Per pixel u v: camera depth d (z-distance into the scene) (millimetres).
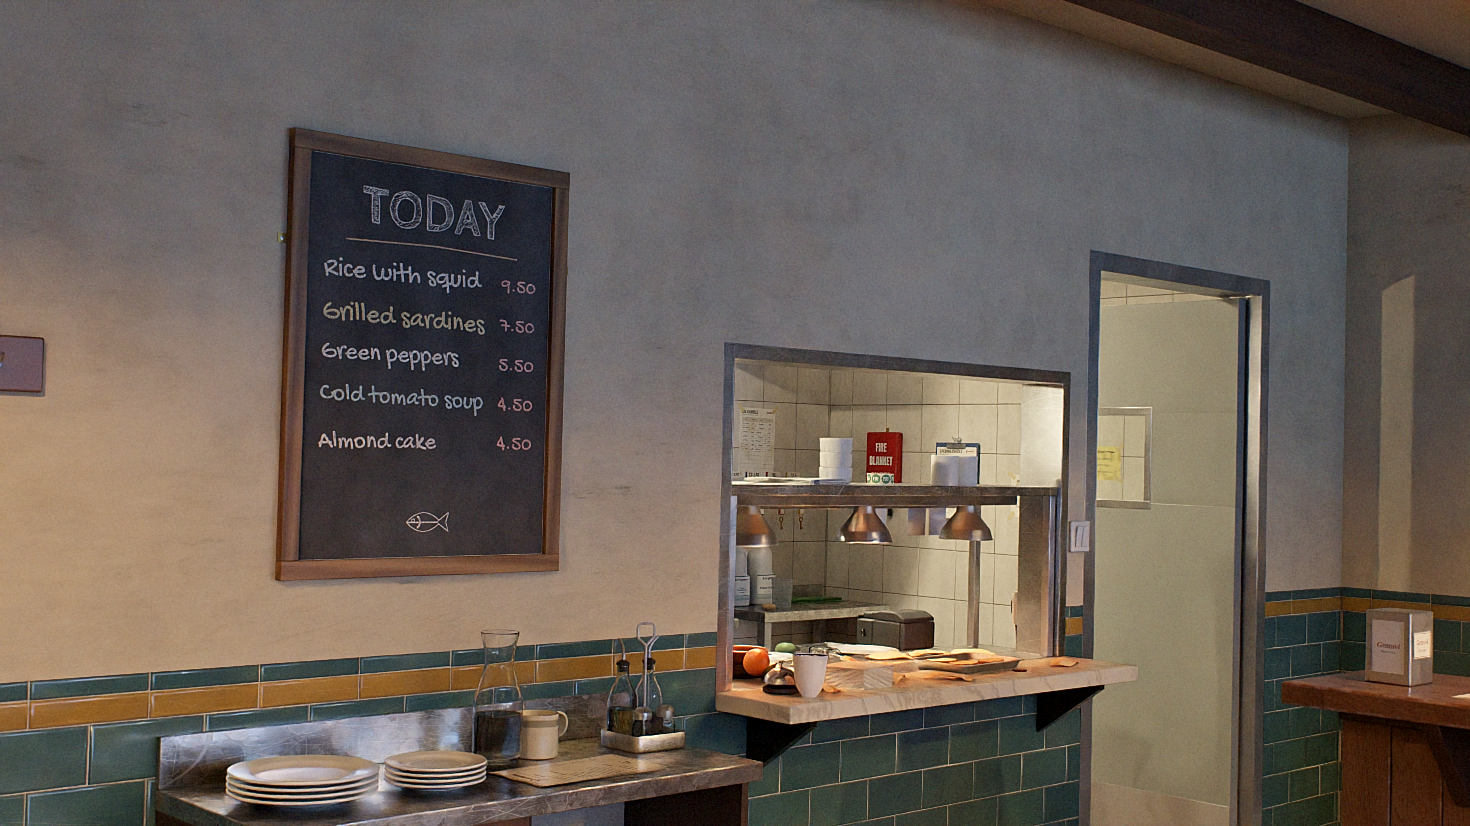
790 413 7312
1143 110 4877
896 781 4141
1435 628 5428
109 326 2806
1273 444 5370
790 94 3896
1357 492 5640
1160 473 5516
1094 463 4706
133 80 2835
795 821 3902
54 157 2745
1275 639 5380
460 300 3268
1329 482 5617
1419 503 5482
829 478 4070
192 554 2904
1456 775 3148
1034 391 4678
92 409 2786
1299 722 5478
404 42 3194
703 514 3709
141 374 2843
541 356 3400
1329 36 4389
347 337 3100
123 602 2821
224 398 2944
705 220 3715
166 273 2873
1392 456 5555
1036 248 4530
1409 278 5535
